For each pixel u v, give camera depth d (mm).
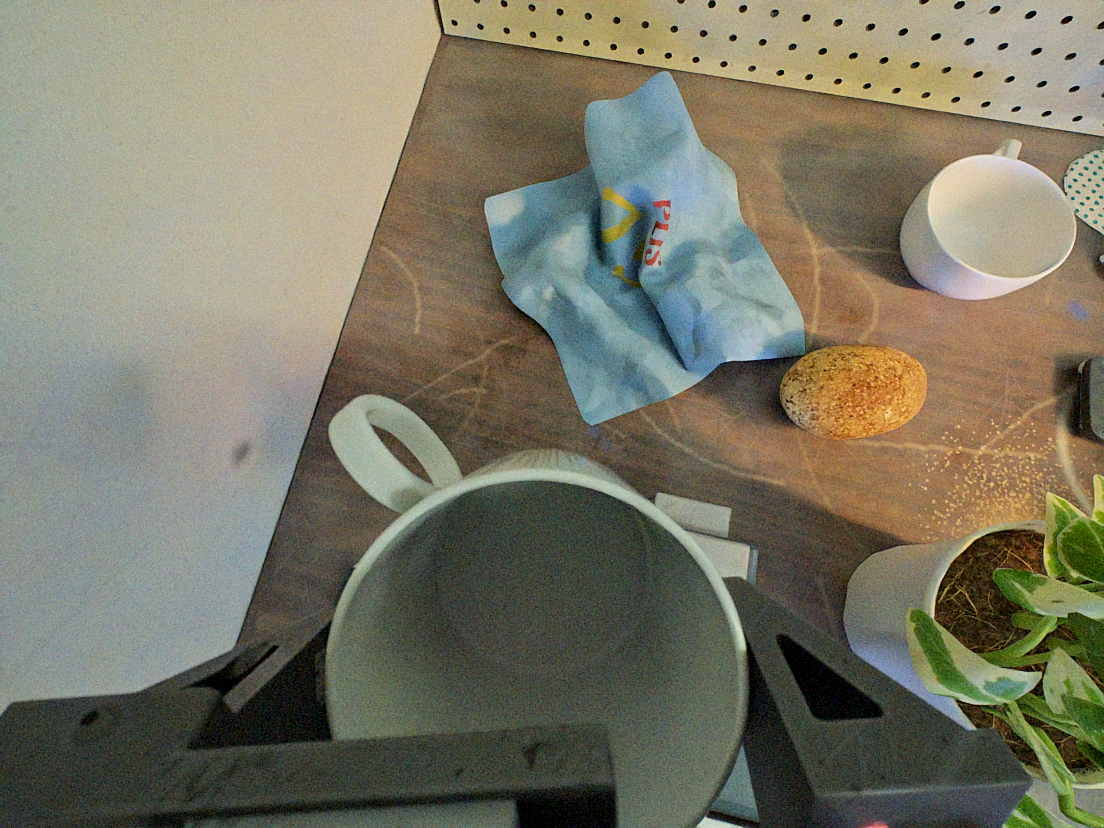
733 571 301
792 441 415
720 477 410
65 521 236
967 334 433
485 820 62
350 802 63
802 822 86
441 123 497
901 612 314
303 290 383
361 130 416
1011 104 463
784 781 93
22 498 215
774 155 480
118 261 235
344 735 107
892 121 486
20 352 203
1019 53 423
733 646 105
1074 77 431
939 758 83
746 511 403
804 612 384
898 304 441
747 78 494
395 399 432
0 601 215
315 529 407
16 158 188
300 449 425
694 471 411
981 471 406
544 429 422
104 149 219
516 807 64
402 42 452
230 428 335
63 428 226
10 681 227
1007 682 235
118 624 278
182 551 315
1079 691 216
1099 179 462
